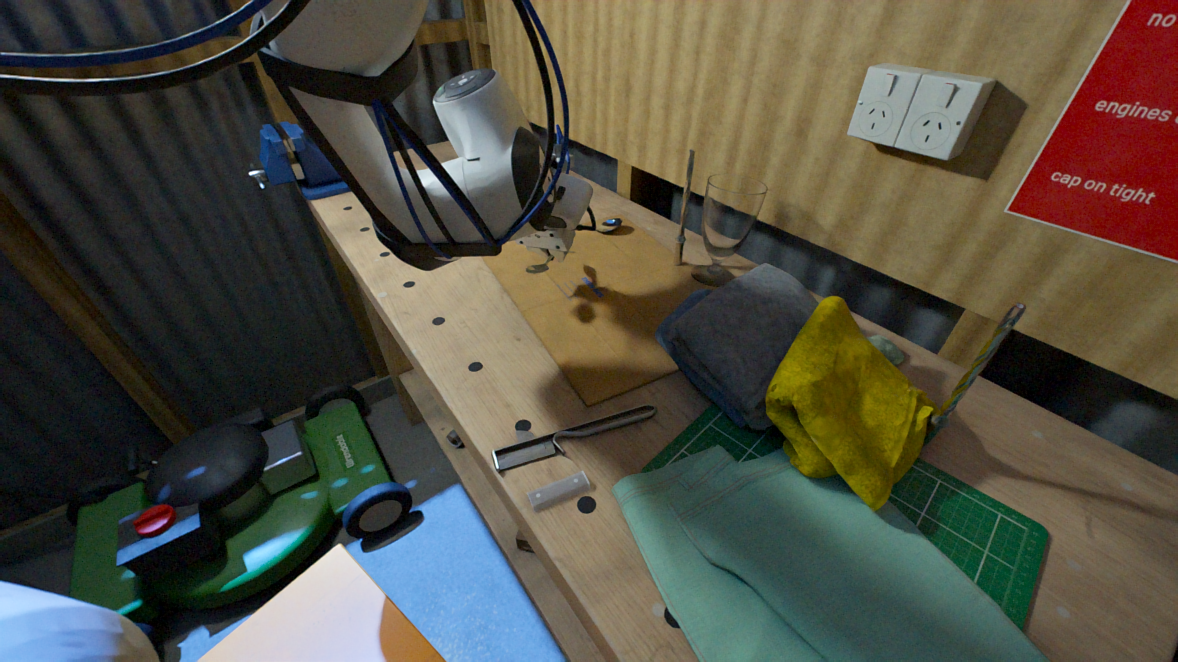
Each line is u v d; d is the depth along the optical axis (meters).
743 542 0.401
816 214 0.679
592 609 0.378
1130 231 0.434
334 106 0.336
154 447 1.456
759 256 0.893
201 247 1.268
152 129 1.097
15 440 1.238
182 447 1.179
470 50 1.329
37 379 1.206
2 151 0.978
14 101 0.957
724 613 0.372
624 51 0.859
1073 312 0.491
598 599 0.384
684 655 0.353
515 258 0.804
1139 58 0.393
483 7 1.256
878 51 0.542
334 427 1.494
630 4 0.807
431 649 0.406
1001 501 0.448
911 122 0.515
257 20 0.318
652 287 0.731
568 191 0.573
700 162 0.814
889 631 0.346
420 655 0.402
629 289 0.727
